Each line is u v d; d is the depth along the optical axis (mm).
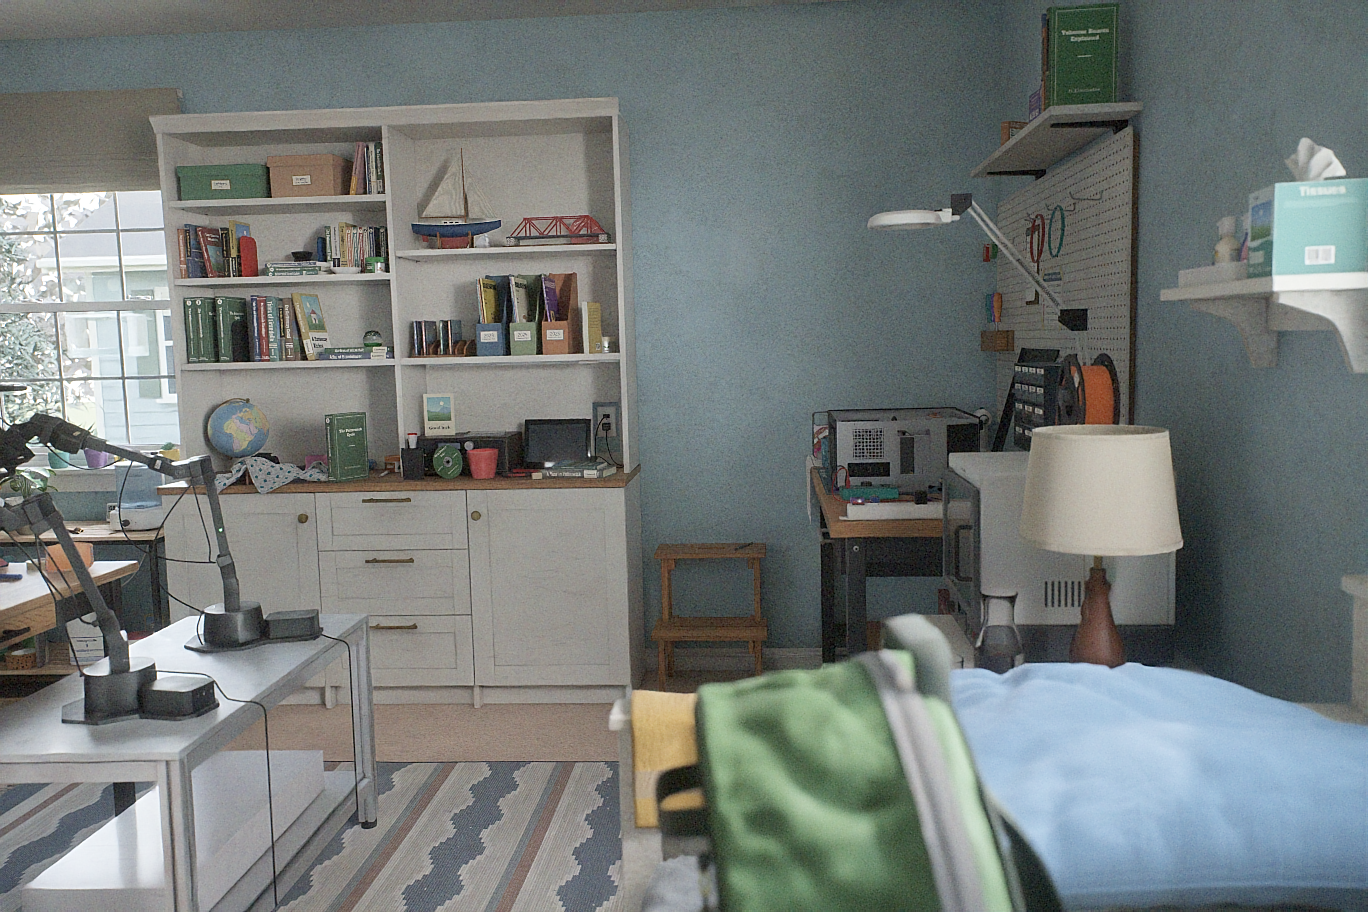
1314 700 1718
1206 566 2121
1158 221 2342
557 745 3413
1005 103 3794
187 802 1933
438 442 3837
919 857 596
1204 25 2092
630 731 1499
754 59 3918
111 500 4280
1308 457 1717
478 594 3729
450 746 3433
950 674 675
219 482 3746
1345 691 1626
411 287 3957
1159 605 2022
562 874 2579
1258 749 1067
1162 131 2313
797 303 3989
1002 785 1089
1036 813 1048
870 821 612
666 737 1472
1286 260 1491
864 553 2593
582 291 4024
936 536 2546
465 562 3722
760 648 3705
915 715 654
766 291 3994
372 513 3740
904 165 3911
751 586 4106
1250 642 1937
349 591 3774
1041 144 2822
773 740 660
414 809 2964
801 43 3899
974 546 2043
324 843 2531
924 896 587
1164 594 2019
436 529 3727
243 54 4068
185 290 3936
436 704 3838
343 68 4042
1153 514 1737
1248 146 1909
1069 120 2512
